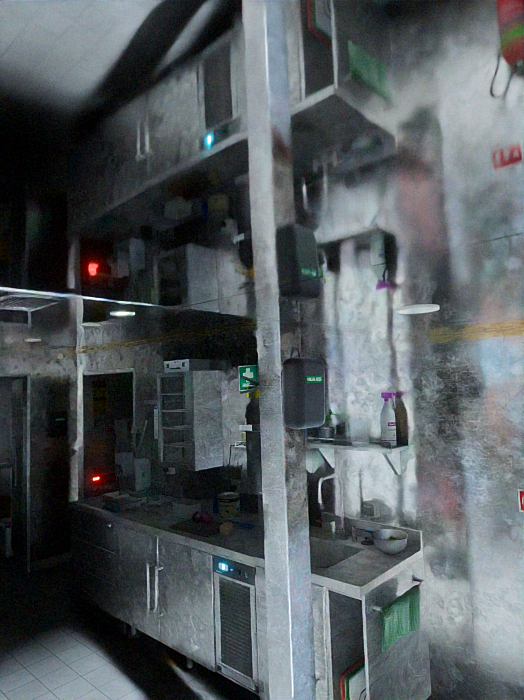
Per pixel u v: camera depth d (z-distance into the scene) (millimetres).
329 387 3179
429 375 2723
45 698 2948
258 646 2665
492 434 2487
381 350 2931
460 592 2571
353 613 2540
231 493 3609
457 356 2621
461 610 2565
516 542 2396
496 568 2455
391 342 2888
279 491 2003
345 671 2402
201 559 3001
